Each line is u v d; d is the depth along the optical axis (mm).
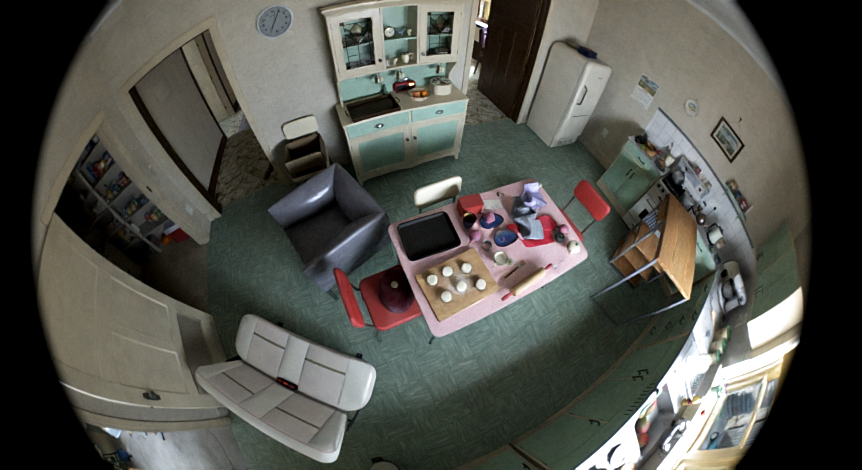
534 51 2333
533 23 2033
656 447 583
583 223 2494
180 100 1800
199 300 1919
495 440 1453
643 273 1900
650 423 810
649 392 867
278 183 2712
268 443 1312
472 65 4481
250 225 2408
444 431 1514
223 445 1172
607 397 1226
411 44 1762
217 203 2426
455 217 1596
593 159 3088
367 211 1684
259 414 956
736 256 1070
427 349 1863
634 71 1809
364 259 1866
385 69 1783
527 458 1124
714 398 478
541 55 2338
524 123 3392
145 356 695
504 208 1641
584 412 1250
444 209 1626
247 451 1212
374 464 1309
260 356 1456
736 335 624
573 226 1920
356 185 1750
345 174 1805
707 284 1251
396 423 1545
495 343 1883
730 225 1143
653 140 2019
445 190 1671
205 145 2533
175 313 1272
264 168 2855
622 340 1805
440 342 1893
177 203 1773
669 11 760
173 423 686
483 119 3372
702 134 1263
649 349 1380
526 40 2302
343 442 1426
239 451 1188
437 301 1307
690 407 624
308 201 1782
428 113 2162
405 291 1461
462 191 2660
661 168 1813
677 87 1329
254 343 1498
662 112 1709
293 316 1948
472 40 1979
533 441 1266
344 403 1357
